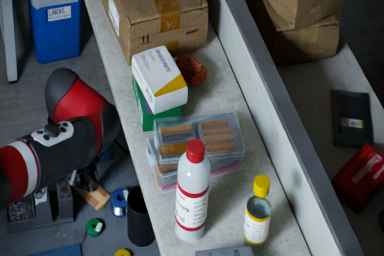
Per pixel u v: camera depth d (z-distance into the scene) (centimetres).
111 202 223.3
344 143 188.9
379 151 188.6
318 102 196.7
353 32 410.6
